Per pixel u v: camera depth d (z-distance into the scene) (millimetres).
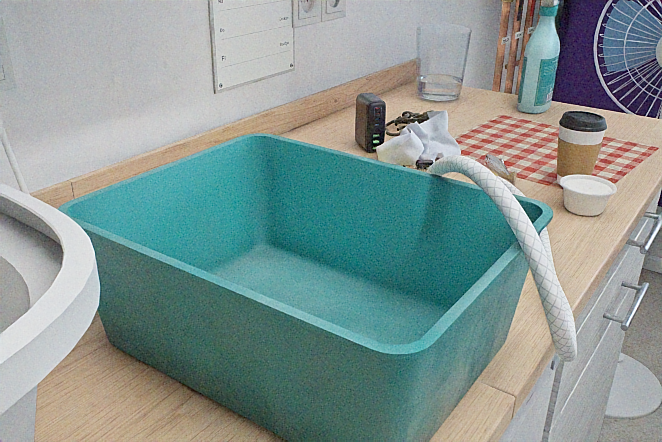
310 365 453
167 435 524
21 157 821
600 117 957
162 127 999
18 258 285
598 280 784
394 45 1511
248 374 504
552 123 1287
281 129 1199
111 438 520
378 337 638
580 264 783
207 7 1011
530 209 601
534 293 723
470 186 631
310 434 492
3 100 783
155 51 950
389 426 440
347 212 720
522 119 1305
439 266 672
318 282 728
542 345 638
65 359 608
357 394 437
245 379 510
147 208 650
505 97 1455
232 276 737
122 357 612
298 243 772
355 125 1145
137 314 564
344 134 1208
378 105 1081
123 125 938
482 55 1955
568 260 792
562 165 977
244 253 779
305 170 738
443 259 667
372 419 440
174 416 543
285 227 777
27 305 266
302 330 440
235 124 1093
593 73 2080
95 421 537
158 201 660
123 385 577
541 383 823
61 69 835
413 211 672
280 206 773
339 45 1329
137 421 538
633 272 1329
